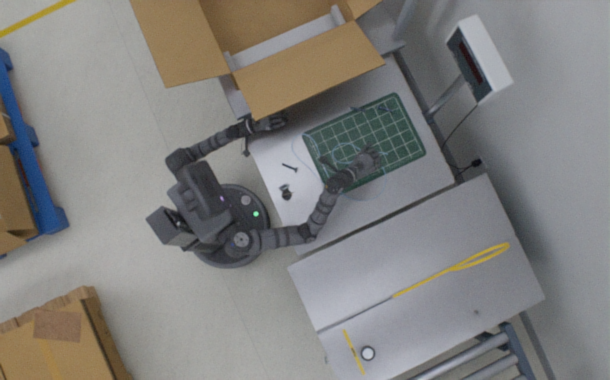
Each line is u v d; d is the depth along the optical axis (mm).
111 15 2998
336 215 2046
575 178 1732
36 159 2744
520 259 2028
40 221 2714
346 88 2111
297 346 2763
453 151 2754
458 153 2697
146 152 2894
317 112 2098
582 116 1548
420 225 2045
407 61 2824
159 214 1672
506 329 2005
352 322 1997
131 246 2828
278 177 2065
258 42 2124
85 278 2805
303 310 2787
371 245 2035
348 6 1939
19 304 2784
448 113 2594
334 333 1992
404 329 1994
